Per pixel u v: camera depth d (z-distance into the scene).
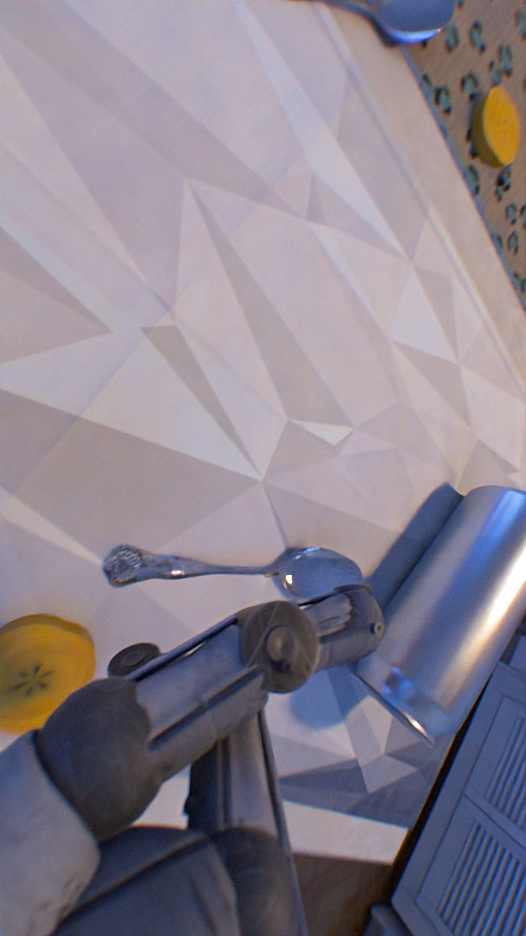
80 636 0.145
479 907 1.386
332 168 0.194
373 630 0.076
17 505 0.138
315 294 0.196
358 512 0.228
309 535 0.210
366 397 0.222
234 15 0.160
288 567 0.203
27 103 0.127
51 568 0.146
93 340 0.145
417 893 1.528
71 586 0.150
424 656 0.193
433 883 1.509
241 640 0.067
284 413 0.194
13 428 0.135
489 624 0.198
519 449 0.319
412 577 0.235
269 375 0.187
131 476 0.158
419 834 1.654
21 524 0.139
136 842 0.050
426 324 0.243
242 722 0.064
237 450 0.182
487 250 0.270
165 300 0.158
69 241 0.138
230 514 0.183
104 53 0.137
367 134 0.203
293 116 0.180
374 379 0.224
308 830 0.235
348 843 0.257
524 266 0.296
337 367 0.208
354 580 0.203
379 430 0.230
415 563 0.261
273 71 0.172
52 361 0.139
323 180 0.192
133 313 0.152
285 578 0.201
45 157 0.132
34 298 0.134
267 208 0.177
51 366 0.139
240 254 0.173
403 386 0.237
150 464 0.161
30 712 0.138
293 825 0.228
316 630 0.075
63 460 0.144
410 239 0.228
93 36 0.135
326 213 0.195
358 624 0.077
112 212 0.144
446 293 0.250
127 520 0.159
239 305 0.175
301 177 0.185
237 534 0.186
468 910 1.401
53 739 0.053
